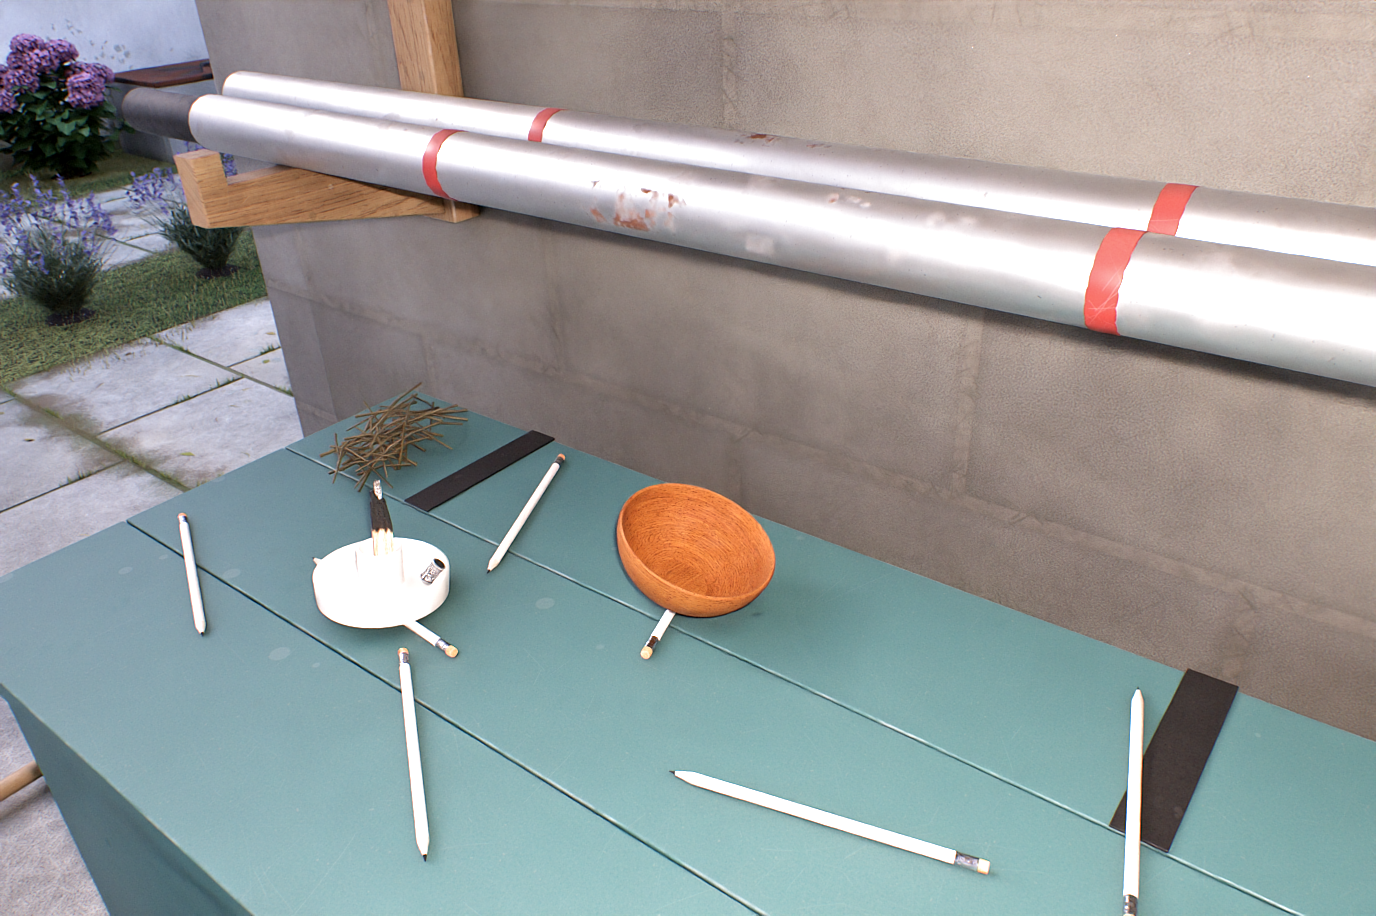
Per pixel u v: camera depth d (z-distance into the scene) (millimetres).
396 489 936
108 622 778
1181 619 872
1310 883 542
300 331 1582
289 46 1303
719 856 571
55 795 900
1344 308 494
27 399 2245
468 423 1047
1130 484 850
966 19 777
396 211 1129
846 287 941
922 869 559
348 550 805
